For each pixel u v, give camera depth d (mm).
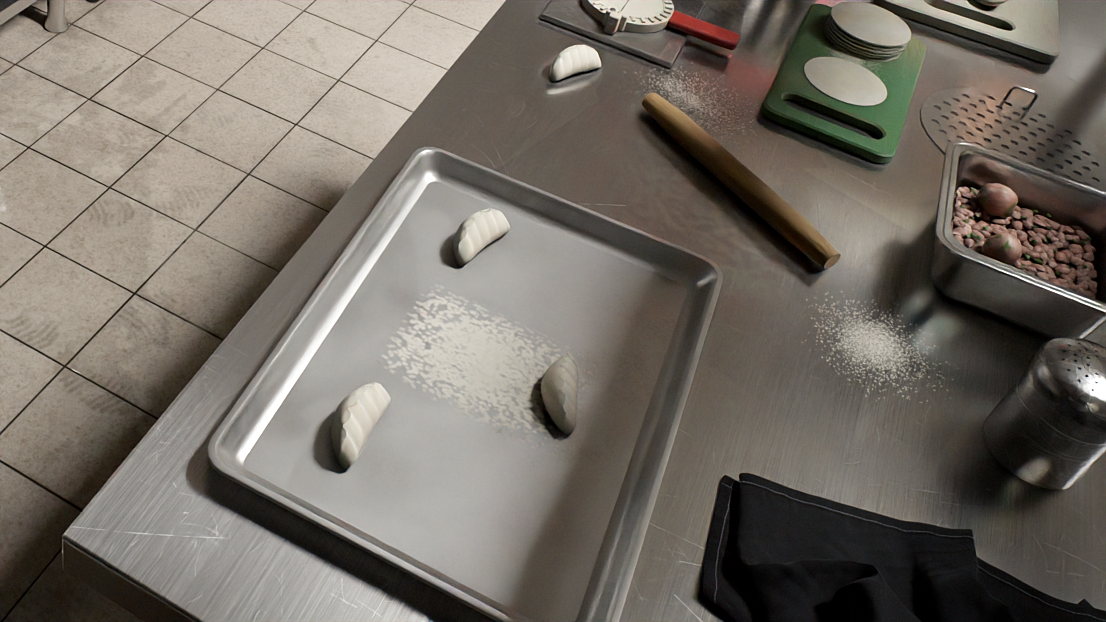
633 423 843
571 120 1120
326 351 863
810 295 969
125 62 2552
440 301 911
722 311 943
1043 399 813
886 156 1115
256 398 805
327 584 721
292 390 832
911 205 1078
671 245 967
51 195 2203
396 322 893
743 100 1179
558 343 895
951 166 1019
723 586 744
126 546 725
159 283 2062
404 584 727
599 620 709
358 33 2746
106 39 2613
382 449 801
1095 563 797
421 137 1074
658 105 1119
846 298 971
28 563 1629
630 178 1062
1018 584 775
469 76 1158
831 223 1045
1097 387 792
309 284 915
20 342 1929
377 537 749
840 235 1033
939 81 1248
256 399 805
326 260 937
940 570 759
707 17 1297
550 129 1105
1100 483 851
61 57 2540
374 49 2698
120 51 2581
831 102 1172
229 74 2561
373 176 1024
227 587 712
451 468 796
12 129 2337
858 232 1039
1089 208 1019
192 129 2400
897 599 727
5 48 2542
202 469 774
